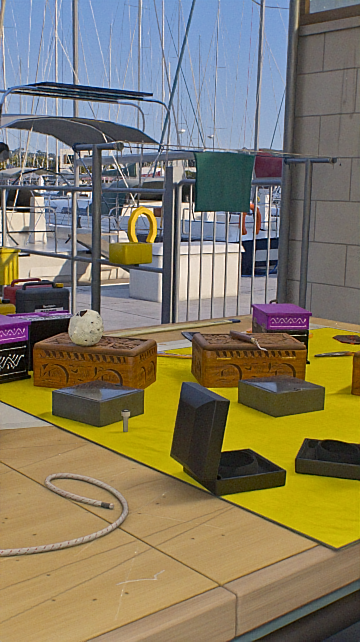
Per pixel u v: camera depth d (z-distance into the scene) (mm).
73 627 673
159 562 794
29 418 1273
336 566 831
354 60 4110
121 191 5910
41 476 1021
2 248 6072
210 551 821
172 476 1028
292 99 4361
